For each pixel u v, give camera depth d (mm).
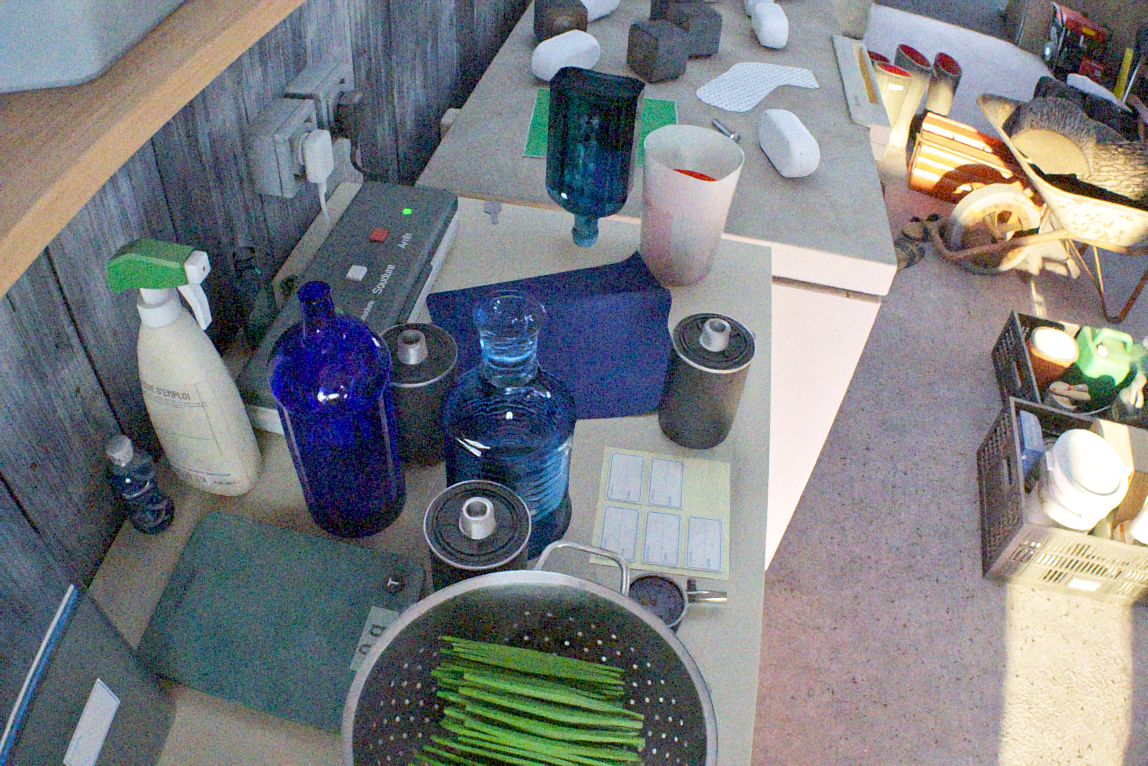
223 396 671
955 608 1701
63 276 583
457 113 1384
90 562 672
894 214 2800
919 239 2671
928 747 1465
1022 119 2312
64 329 598
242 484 737
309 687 608
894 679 1579
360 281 873
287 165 860
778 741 1484
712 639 680
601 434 833
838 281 1178
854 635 1654
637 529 753
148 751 565
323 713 593
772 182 1265
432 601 558
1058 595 1719
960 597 1721
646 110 1399
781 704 1541
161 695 562
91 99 364
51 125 346
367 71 1146
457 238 1046
